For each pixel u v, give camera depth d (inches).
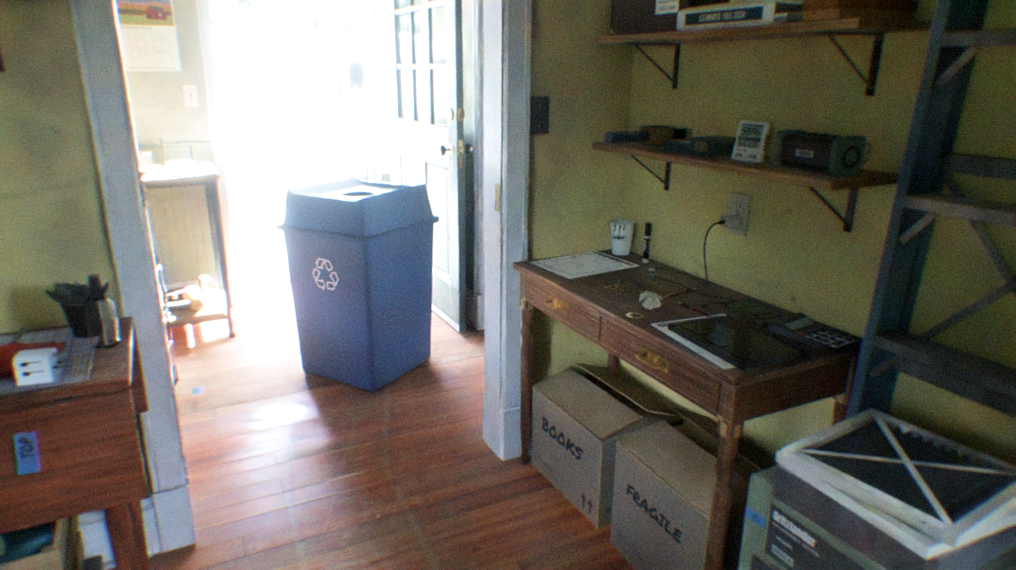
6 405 51.08
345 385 119.08
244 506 86.23
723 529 60.11
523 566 75.81
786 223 69.91
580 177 89.98
